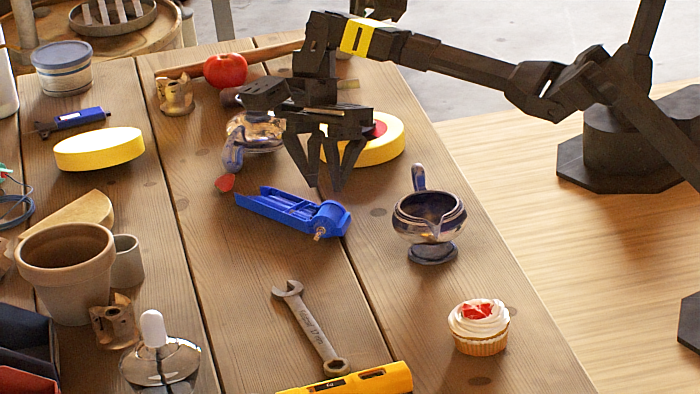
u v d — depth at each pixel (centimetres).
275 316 187.3
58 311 187.5
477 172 241.3
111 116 238.9
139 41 283.4
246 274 196.0
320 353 178.9
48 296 186.1
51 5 302.8
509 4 475.7
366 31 192.3
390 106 232.9
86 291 185.7
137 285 196.2
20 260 184.9
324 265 196.2
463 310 175.3
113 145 218.6
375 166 217.3
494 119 256.1
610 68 187.6
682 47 438.4
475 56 194.6
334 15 196.2
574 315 205.7
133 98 243.7
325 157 197.8
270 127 218.9
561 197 232.4
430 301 187.0
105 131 227.4
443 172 214.0
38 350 184.9
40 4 302.0
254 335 184.2
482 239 198.0
